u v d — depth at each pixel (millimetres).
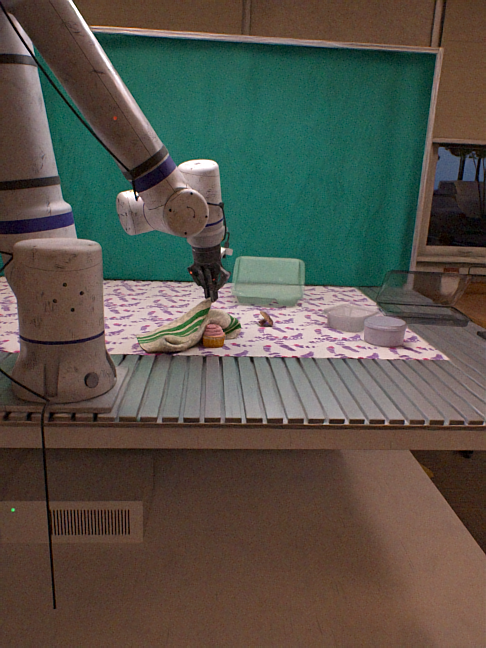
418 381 1168
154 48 1956
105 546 1562
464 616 1361
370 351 1363
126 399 1008
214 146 2070
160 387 1073
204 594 1397
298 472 2008
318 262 2225
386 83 2046
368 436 990
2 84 953
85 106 936
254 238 2180
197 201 1051
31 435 945
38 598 1361
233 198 2120
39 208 1031
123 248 2156
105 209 2111
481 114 2859
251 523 1696
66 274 911
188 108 2025
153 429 957
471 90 2821
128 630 1276
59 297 916
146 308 1712
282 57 2002
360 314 1647
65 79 912
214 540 1608
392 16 2737
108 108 935
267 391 1076
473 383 1170
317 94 2037
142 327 1493
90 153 2044
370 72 2034
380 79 2040
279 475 1982
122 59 1970
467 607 1391
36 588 1393
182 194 1032
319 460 2102
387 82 2045
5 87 956
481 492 2347
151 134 992
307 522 1713
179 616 1323
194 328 1379
